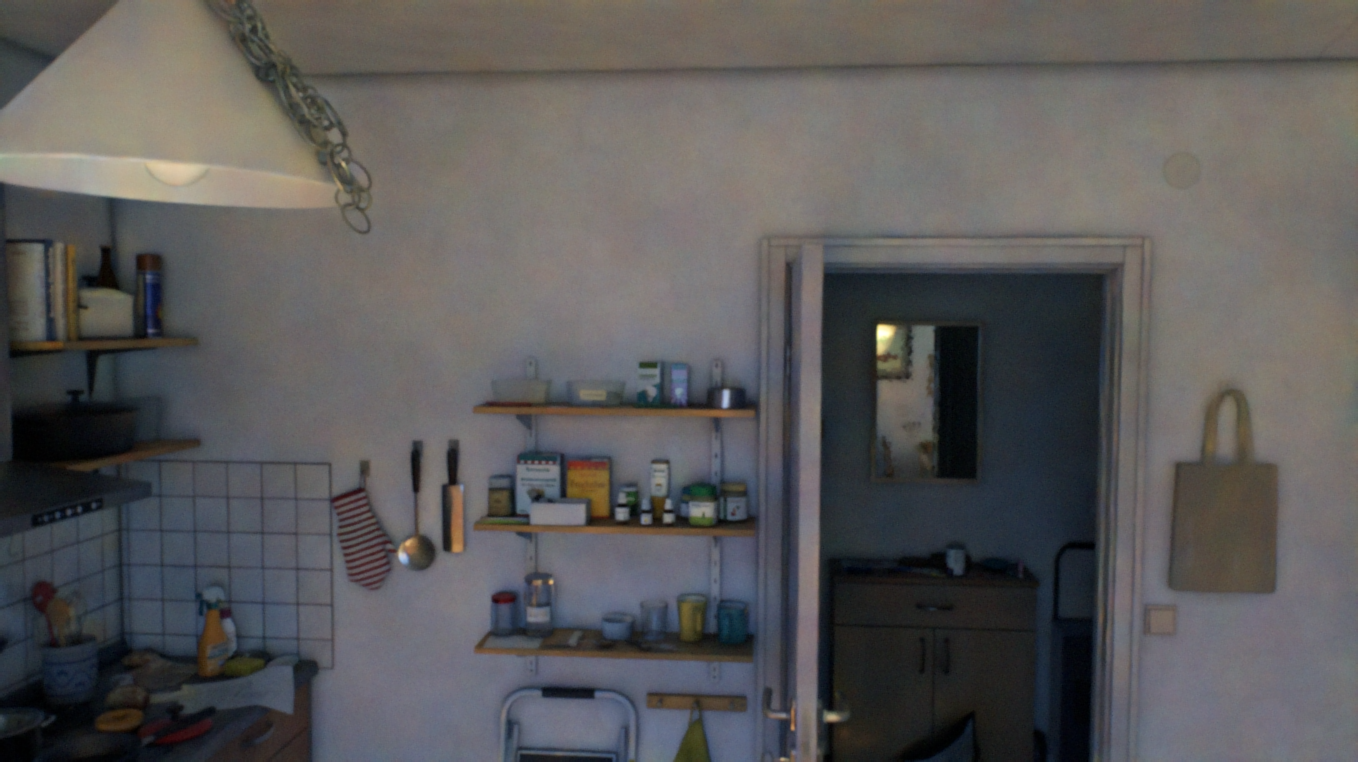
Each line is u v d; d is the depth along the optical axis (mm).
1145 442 2708
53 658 2568
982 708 4007
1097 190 2705
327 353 2909
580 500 2748
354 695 2956
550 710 2908
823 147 2760
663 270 2814
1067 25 2346
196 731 2403
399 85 2850
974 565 4221
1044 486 4247
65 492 2101
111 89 820
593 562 2874
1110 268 2742
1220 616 2735
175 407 2956
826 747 4384
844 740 4061
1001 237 2732
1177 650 2750
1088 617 4260
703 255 2803
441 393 2886
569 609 2888
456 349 2876
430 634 2926
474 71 2807
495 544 2896
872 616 4025
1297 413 2691
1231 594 2730
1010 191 2724
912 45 2521
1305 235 2666
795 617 2093
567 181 2824
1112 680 2755
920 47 2539
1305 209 2663
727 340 2809
